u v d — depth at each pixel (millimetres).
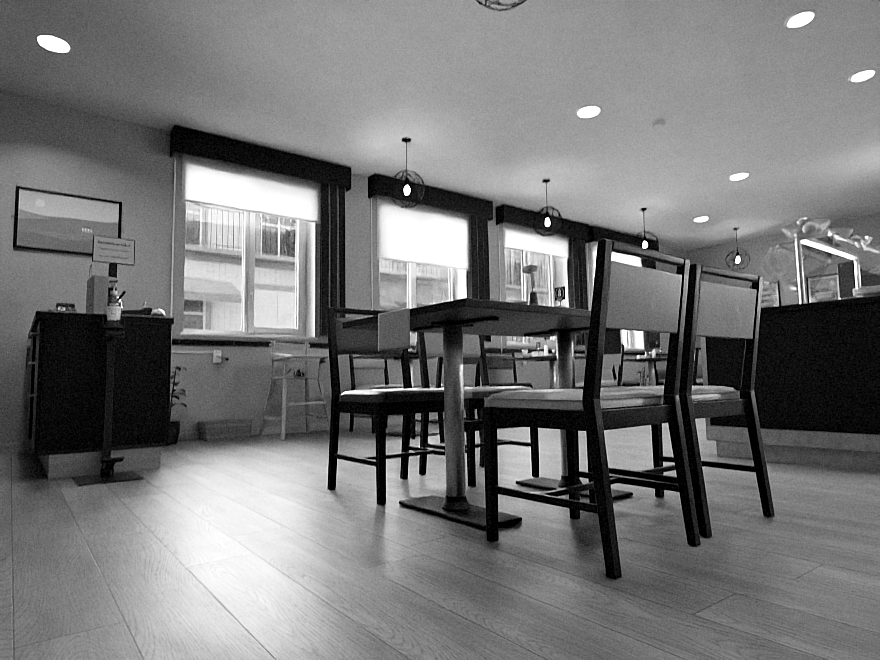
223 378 5346
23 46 3897
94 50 3958
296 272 6133
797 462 3153
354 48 3986
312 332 5994
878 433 2832
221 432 4958
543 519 2009
